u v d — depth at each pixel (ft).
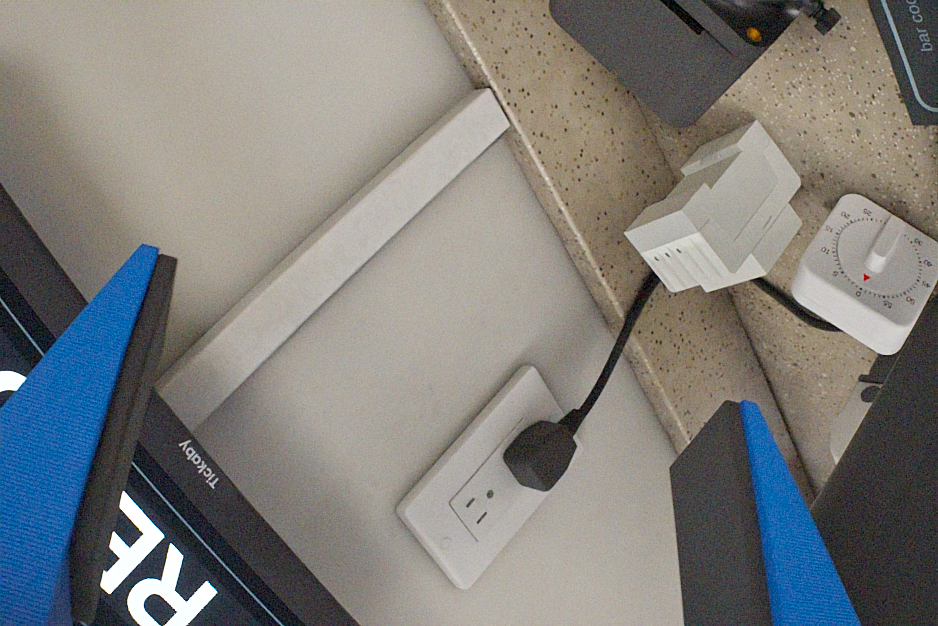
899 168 1.611
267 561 1.326
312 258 1.537
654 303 2.018
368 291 1.675
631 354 2.034
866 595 0.488
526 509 1.891
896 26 1.408
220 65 1.471
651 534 2.176
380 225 1.609
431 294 1.755
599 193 1.897
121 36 1.364
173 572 1.236
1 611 0.200
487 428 1.815
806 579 0.291
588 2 1.425
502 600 1.917
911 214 1.660
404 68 1.681
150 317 0.278
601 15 1.427
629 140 1.939
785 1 1.320
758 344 2.229
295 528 1.620
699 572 0.322
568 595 2.030
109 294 0.275
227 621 1.289
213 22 1.455
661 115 1.496
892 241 1.604
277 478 1.593
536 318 1.911
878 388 1.675
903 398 0.557
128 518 1.193
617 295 1.949
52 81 1.305
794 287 1.679
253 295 1.502
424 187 1.656
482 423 1.810
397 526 1.748
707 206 1.676
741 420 0.334
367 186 1.626
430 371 1.767
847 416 1.671
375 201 1.599
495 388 1.862
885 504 0.518
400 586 1.762
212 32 1.456
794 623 0.278
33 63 1.283
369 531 1.712
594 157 1.883
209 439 1.513
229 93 1.485
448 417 1.799
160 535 1.222
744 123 1.798
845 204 1.698
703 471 0.340
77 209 1.351
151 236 1.428
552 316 1.936
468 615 1.866
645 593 2.184
